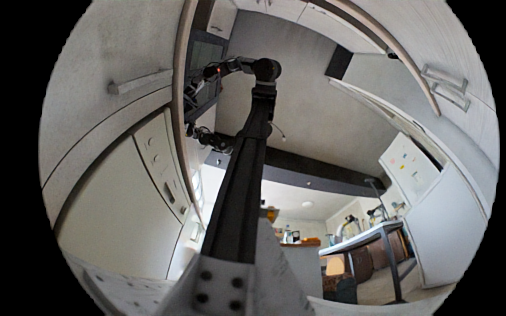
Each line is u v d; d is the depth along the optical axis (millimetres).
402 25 91
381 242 2002
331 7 451
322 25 712
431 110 291
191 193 615
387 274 1023
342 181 2428
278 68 494
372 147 2453
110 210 115
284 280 88
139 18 69
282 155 2472
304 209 4231
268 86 518
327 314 57
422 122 352
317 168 2503
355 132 2254
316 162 2656
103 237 76
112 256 79
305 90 1853
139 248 185
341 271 1471
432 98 213
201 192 3725
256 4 641
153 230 273
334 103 1941
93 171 84
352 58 1010
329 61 1527
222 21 685
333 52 1431
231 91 1902
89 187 70
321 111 2053
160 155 298
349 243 1033
